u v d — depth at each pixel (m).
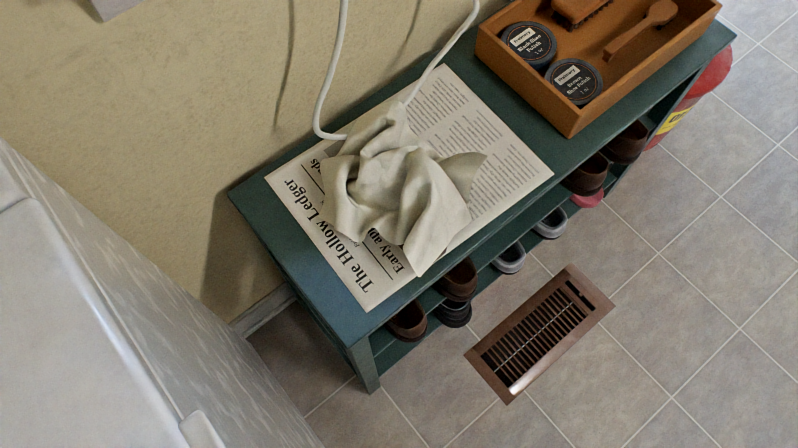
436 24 0.860
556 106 0.778
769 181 1.389
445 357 1.227
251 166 0.813
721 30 0.880
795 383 1.198
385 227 0.718
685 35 0.804
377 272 0.727
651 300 1.273
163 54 0.566
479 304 1.273
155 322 0.472
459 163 0.718
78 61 0.510
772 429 1.162
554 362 1.220
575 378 1.207
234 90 0.673
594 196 1.239
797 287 1.282
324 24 0.692
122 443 0.308
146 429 0.310
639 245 1.326
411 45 0.857
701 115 1.467
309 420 1.178
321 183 0.779
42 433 0.310
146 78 0.574
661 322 1.253
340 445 1.158
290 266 0.733
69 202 0.489
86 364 0.325
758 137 1.439
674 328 1.247
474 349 1.231
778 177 1.393
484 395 1.194
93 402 0.316
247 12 0.598
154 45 0.551
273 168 0.790
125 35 0.522
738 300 1.271
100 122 0.577
